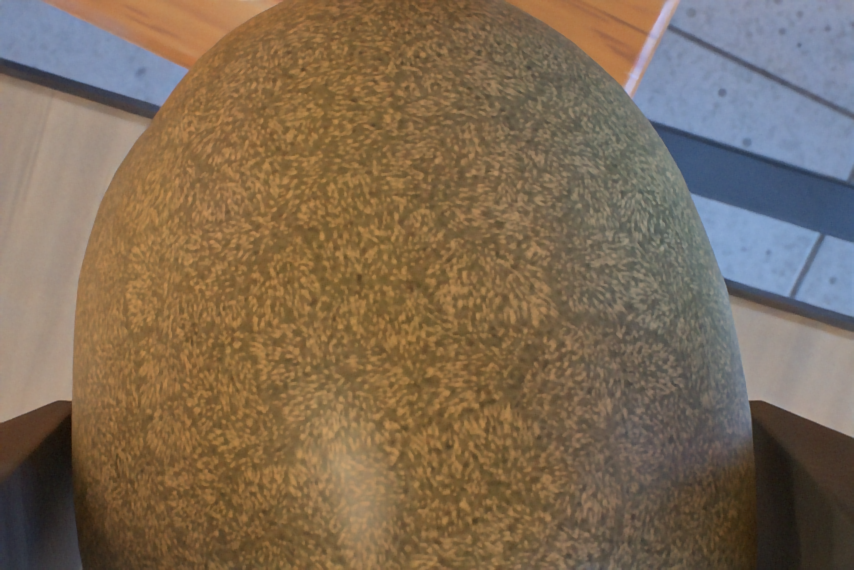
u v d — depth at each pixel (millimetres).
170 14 341
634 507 116
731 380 125
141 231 123
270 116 119
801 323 475
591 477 114
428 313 114
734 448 124
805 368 476
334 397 114
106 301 126
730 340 126
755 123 1098
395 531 113
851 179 1105
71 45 1080
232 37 127
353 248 115
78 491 132
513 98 120
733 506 123
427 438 113
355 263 115
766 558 138
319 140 118
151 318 121
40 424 137
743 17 1089
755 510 128
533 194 117
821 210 973
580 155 120
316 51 121
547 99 122
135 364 123
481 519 112
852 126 1100
